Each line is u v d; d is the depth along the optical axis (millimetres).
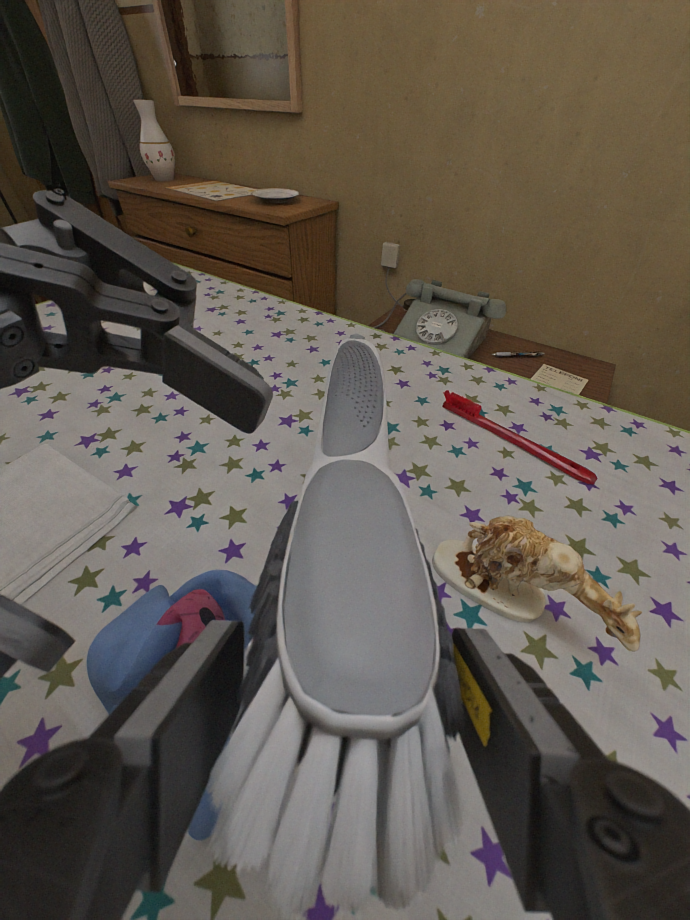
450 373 553
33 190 1927
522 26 668
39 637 63
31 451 405
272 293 1074
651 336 832
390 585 71
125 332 620
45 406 472
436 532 350
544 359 903
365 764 54
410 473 404
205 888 191
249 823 57
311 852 54
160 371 129
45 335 120
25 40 1280
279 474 398
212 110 1101
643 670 269
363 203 1015
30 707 244
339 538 84
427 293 889
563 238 816
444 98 788
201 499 372
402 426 461
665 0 572
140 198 1151
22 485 373
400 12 747
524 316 956
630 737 241
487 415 482
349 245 1113
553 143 736
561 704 63
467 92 762
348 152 959
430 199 917
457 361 579
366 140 919
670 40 591
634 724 246
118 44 1086
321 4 810
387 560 78
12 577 304
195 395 126
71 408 471
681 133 640
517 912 188
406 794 56
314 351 590
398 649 59
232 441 434
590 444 446
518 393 520
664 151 662
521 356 911
